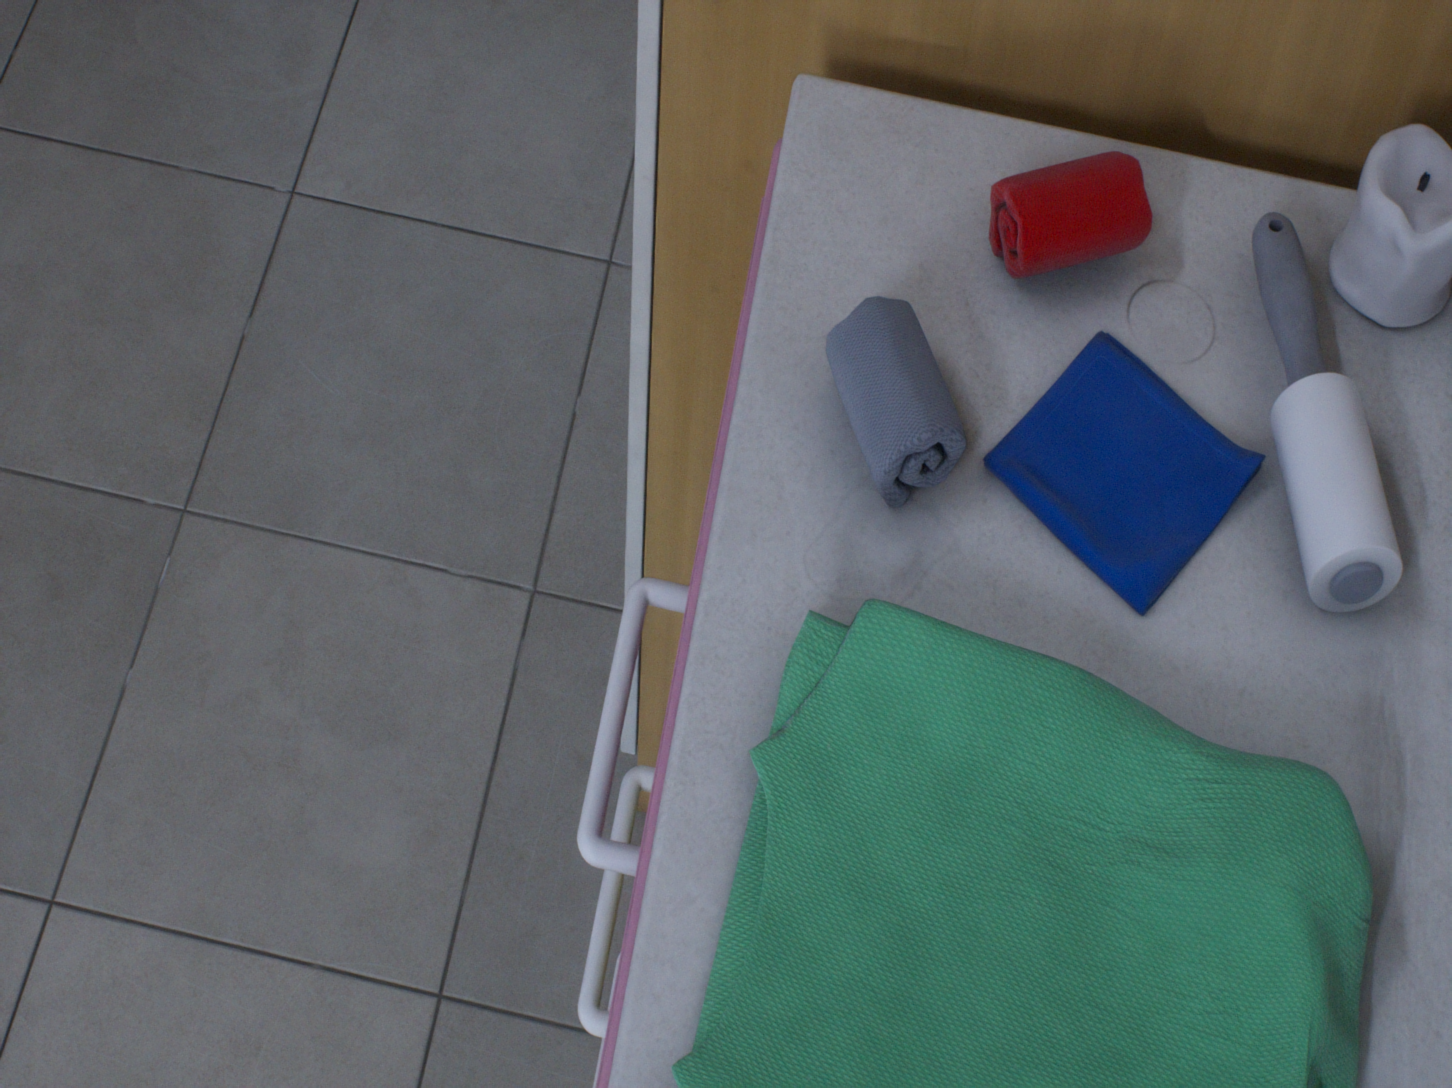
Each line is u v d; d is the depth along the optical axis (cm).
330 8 262.7
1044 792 105.9
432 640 218.2
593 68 260.4
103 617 217.2
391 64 258.6
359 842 206.3
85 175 246.7
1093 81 135.6
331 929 201.6
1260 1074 98.6
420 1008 198.2
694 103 143.5
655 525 177.0
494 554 223.9
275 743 211.1
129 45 257.5
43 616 216.8
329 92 255.7
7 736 209.7
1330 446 114.2
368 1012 197.7
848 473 117.7
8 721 210.5
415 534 224.6
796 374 121.0
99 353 233.9
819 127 130.7
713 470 122.9
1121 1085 98.5
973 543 115.9
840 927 102.8
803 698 108.4
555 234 246.6
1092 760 106.1
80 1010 196.1
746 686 110.5
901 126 131.2
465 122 254.6
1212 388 122.3
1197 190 130.0
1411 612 115.4
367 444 230.0
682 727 109.1
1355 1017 101.2
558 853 207.0
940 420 113.2
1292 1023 98.1
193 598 219.0
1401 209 119.9
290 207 246.2
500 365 236.5
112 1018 195.9
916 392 113.7
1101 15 131.8
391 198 247.8
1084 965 101.5
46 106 251.7
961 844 104.8
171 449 228.1
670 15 138.6
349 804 208.3
